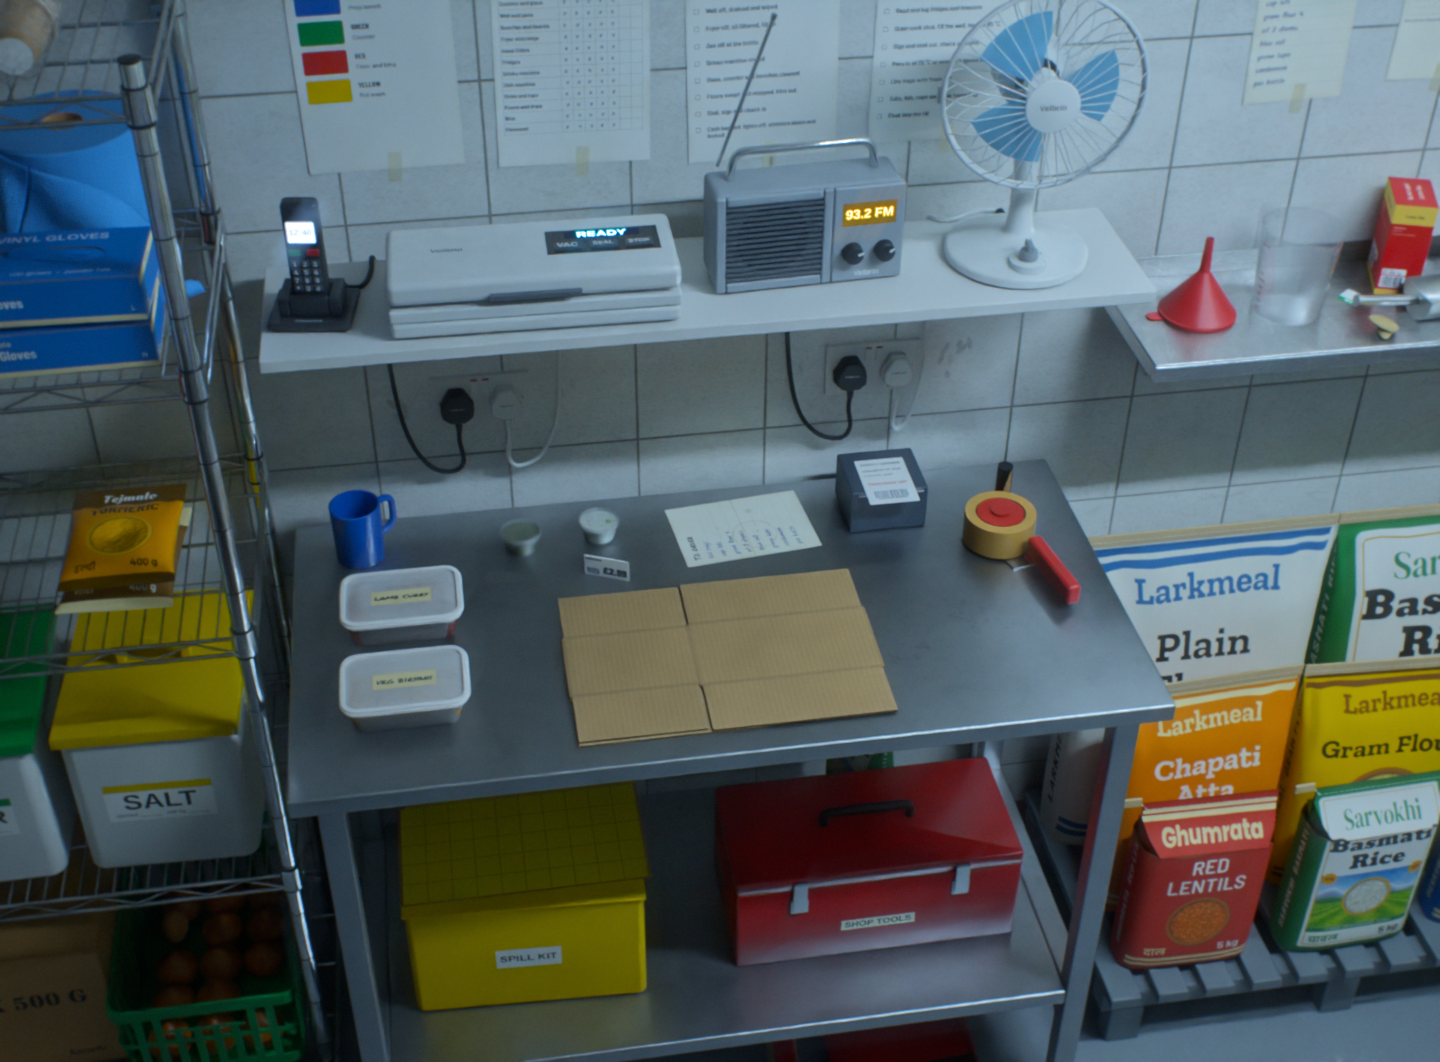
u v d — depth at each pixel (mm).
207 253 2544
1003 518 2764
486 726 2474
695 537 2811
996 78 2426
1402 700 3035
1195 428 3012
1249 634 3075
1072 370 2901
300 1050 2938
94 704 2557
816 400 2857
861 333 2796
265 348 2368
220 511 2273
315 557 2768
